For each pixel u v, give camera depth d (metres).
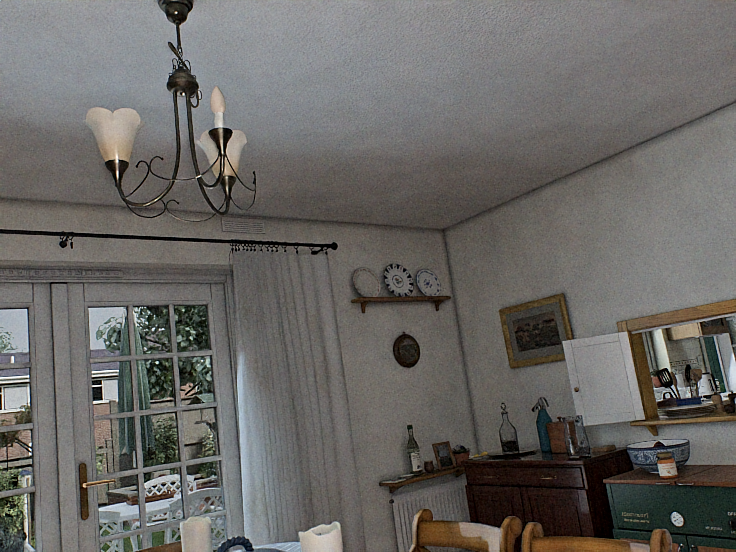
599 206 3.489
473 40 2.096
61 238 2.914
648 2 2.012
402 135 2.781
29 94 2.061
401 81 2.304
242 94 2.244
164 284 3.381
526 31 2.085
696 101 2.842
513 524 1.959
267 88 2.226
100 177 2.795
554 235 3.731
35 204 2.958
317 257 3.696
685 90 2.710
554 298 3.696
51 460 2.887
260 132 2.564
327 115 2.494
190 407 3.322
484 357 4.181
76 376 3.028
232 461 3.378
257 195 3.291
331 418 3.525
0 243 2.836
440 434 4.065
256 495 3.178
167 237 3.194
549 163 3.404
